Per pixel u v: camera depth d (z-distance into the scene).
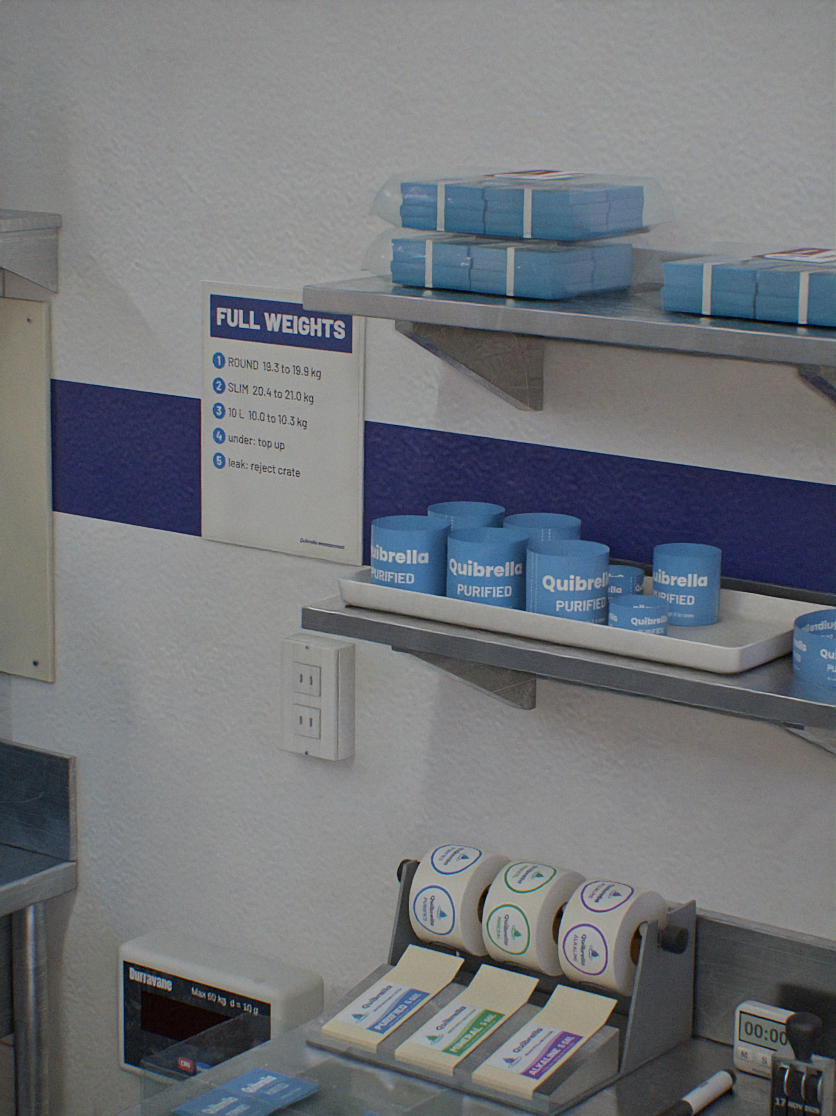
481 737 2.698
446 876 2.598
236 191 2.770
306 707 2.779
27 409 2.978
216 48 2.755
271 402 2.780
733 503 2.484
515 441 2.616
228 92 2.755
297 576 2.804
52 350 2.959
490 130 2.574
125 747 2.990
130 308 2.882
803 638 2.252
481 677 2.563
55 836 3.058
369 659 2.766
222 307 2.798
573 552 2.429
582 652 2.333
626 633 2.308
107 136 2.861
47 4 2.880
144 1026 2.878
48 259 2.918
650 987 2.499
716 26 2.415
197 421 2.851
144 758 2.976
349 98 2.666
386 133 2.646
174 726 2.942
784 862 2.514
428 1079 2.467
